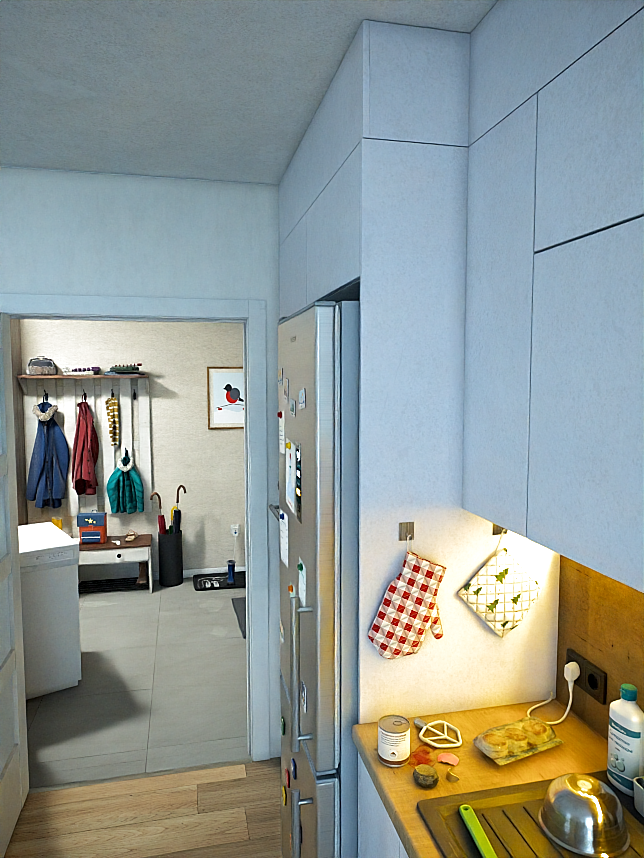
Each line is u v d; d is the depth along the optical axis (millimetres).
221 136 2184
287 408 1938
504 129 1376
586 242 1108
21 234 2519
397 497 1582
